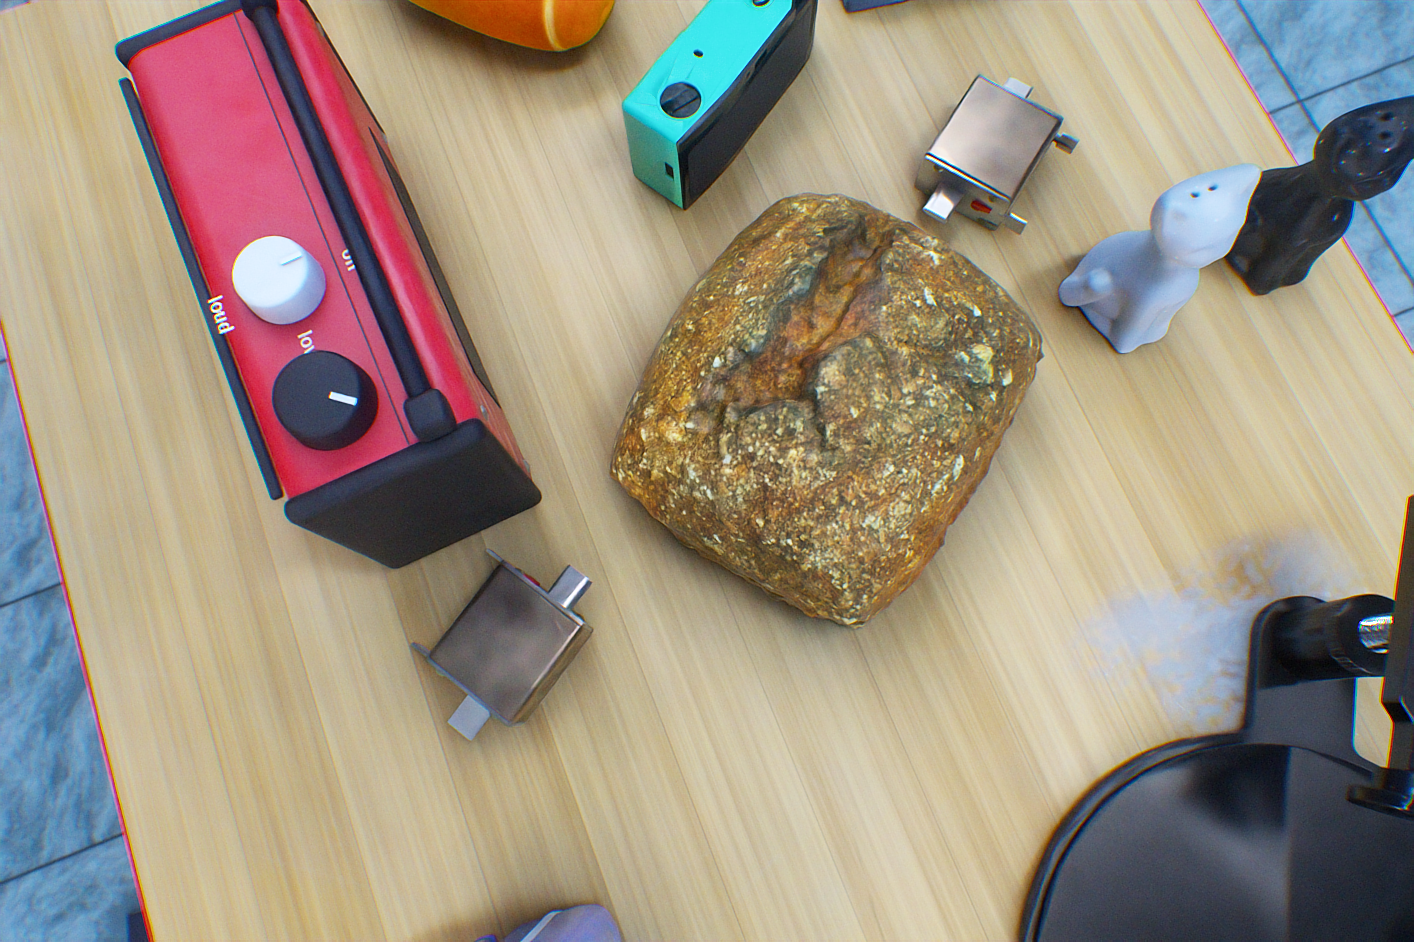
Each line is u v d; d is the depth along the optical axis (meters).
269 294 0.359
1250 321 0.489
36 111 0.532
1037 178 0.509
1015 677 0.451
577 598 0.449
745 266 0.425
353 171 0.389
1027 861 0.433
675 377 0.420
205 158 0.391
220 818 0.445
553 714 0.452
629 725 0.450
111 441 0.488
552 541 0.471
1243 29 1.564
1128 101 0.519
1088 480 0.472
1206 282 0.494
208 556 0.473
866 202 0.459
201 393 0.493
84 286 0.508
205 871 0.440
